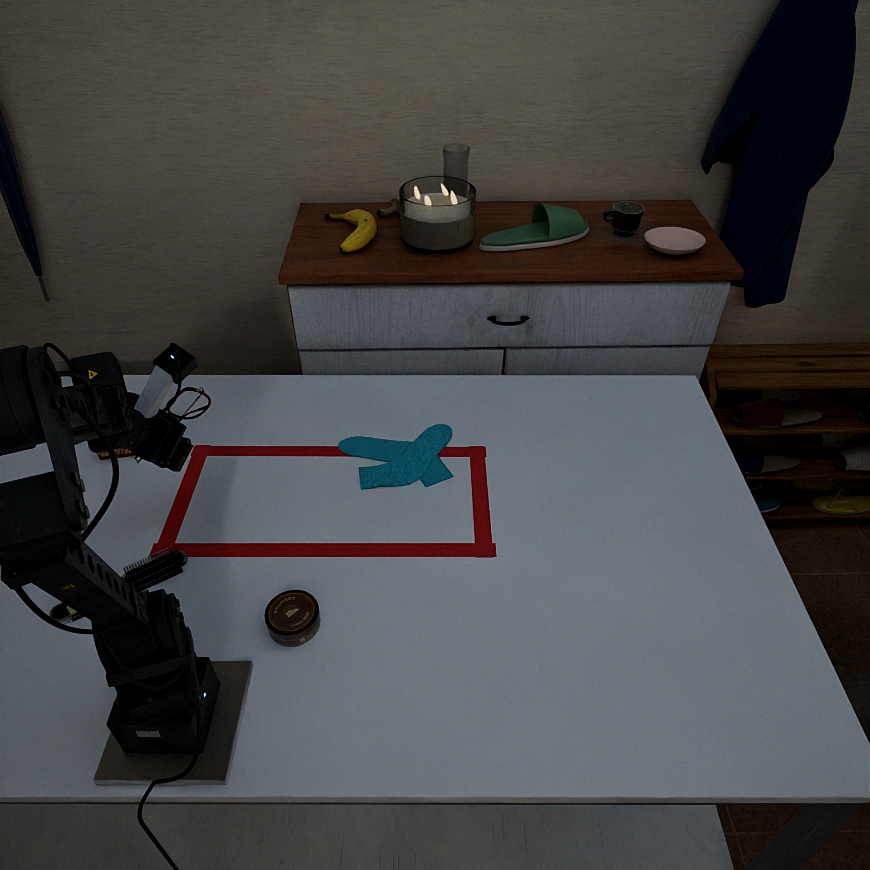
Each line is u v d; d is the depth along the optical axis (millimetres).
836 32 1275
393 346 1434
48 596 1003
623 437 1266
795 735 850
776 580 1025
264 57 1370
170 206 1566
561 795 797
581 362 1471
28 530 442
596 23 1343
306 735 850
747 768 820
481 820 1262
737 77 1413
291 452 1235
